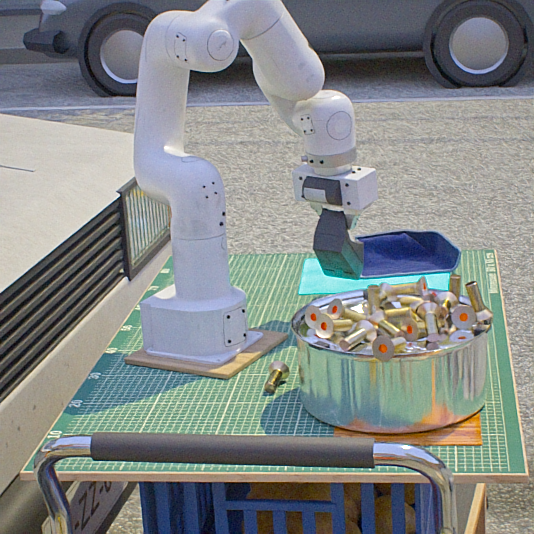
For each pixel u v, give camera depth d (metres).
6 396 1.958
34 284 2.068
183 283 1.822
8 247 2.053
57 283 2.166
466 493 2.664
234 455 1.319
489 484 3.166
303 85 1.830
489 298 2.039
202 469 1.509
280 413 1.652
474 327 1.615
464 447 1.524
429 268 2.188
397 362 1.531
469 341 1.551
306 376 1.617
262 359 1.840
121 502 2.333
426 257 2.249
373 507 1.580
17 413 1.988
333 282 2.161
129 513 3.131
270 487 1.915
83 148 2.638
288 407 1.669
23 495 1.942
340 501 1.585
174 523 1.768
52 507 1.431
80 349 2.263
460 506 2.612
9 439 1.958
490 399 1.656
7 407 1.950
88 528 2.157
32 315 2.072
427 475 1.301
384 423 1.557
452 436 1.550
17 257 2.042
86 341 2.293
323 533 1.780
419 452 1.294
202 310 1.804
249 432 1.601
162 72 1.841
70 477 1.524
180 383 1.771
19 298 2.006
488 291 2.072
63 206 2.293
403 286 1.739
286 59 1.808
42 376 2.088
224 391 1.734
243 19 1.757
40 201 2.261
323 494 1.861
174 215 1.797
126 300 2.517
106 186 2.475
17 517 1.889
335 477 1.479
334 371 1.565
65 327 2.234
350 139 1.902
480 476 1.456
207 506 1.998
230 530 1.992
